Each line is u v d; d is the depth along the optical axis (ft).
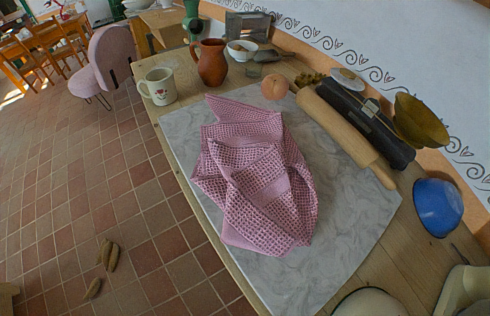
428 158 1.345
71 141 4.227
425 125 1.170
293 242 0.862
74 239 2.850
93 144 4.245
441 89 0.999
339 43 1.692
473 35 0.603
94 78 3.961
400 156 1.249
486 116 0.733
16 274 2.050
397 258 0.929
